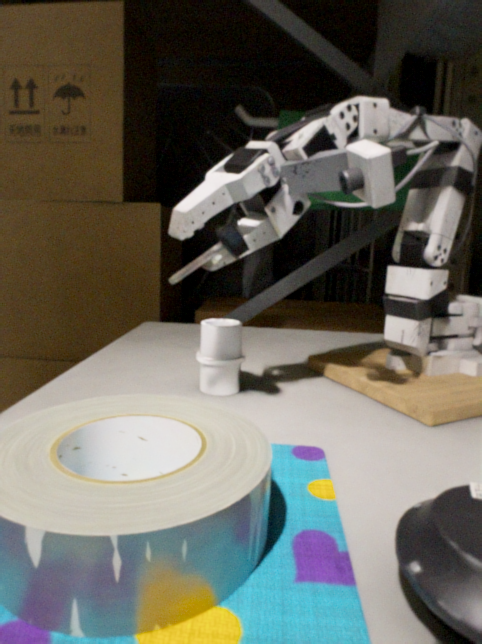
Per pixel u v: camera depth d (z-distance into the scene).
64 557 0.150
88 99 0.950
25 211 1.007
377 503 0.253
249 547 0.186
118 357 0.538
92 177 0.980
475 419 0.385
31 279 1.037
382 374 0.456
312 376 0.494
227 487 0.181
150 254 1.010
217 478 0.187
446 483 0.277
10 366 1.071
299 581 0.189
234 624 0.165
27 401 0.384
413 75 1.342
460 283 0.853
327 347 0.636
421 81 1.342
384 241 2.144
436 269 0.440
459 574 0.151
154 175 1.217
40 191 0.996
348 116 0.338
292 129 0.339
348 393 0.442
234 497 0.174
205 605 0.169
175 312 1.236
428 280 0.419
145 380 0.456
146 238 1.004
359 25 1.461
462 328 0.472
